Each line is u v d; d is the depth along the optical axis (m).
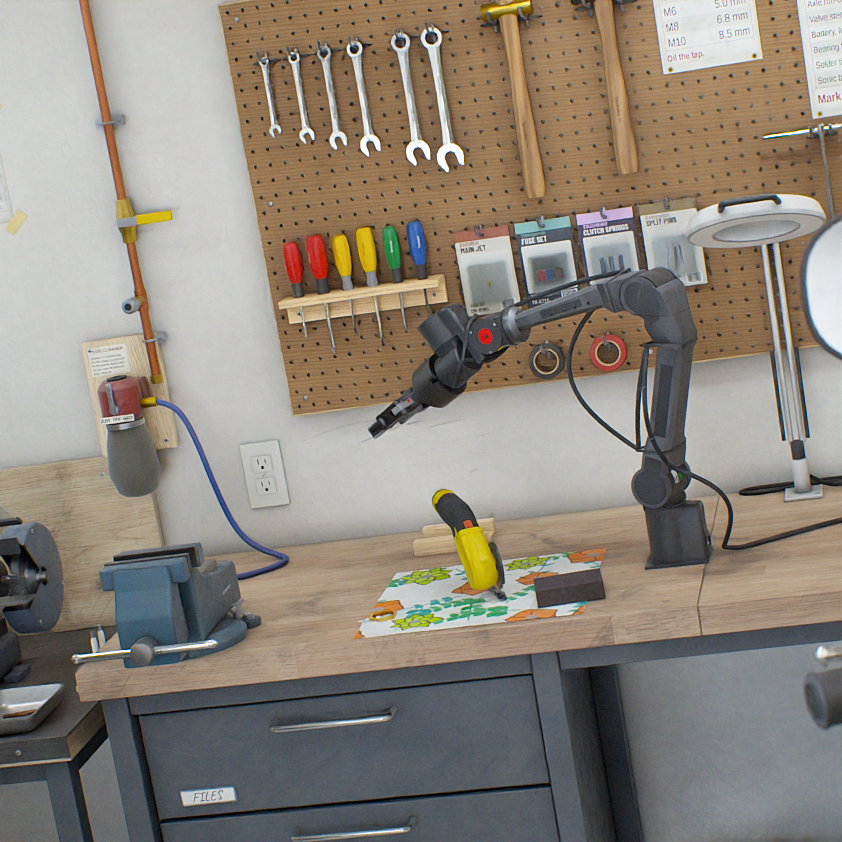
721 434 3.660
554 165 3.590
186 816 3.356
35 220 3.796
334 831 3.317
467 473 3.753
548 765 3.210
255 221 3.726
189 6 3.668
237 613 3.336
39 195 3.785
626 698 3.787
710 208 3.116
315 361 3.734
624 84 3.507
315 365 3.736
